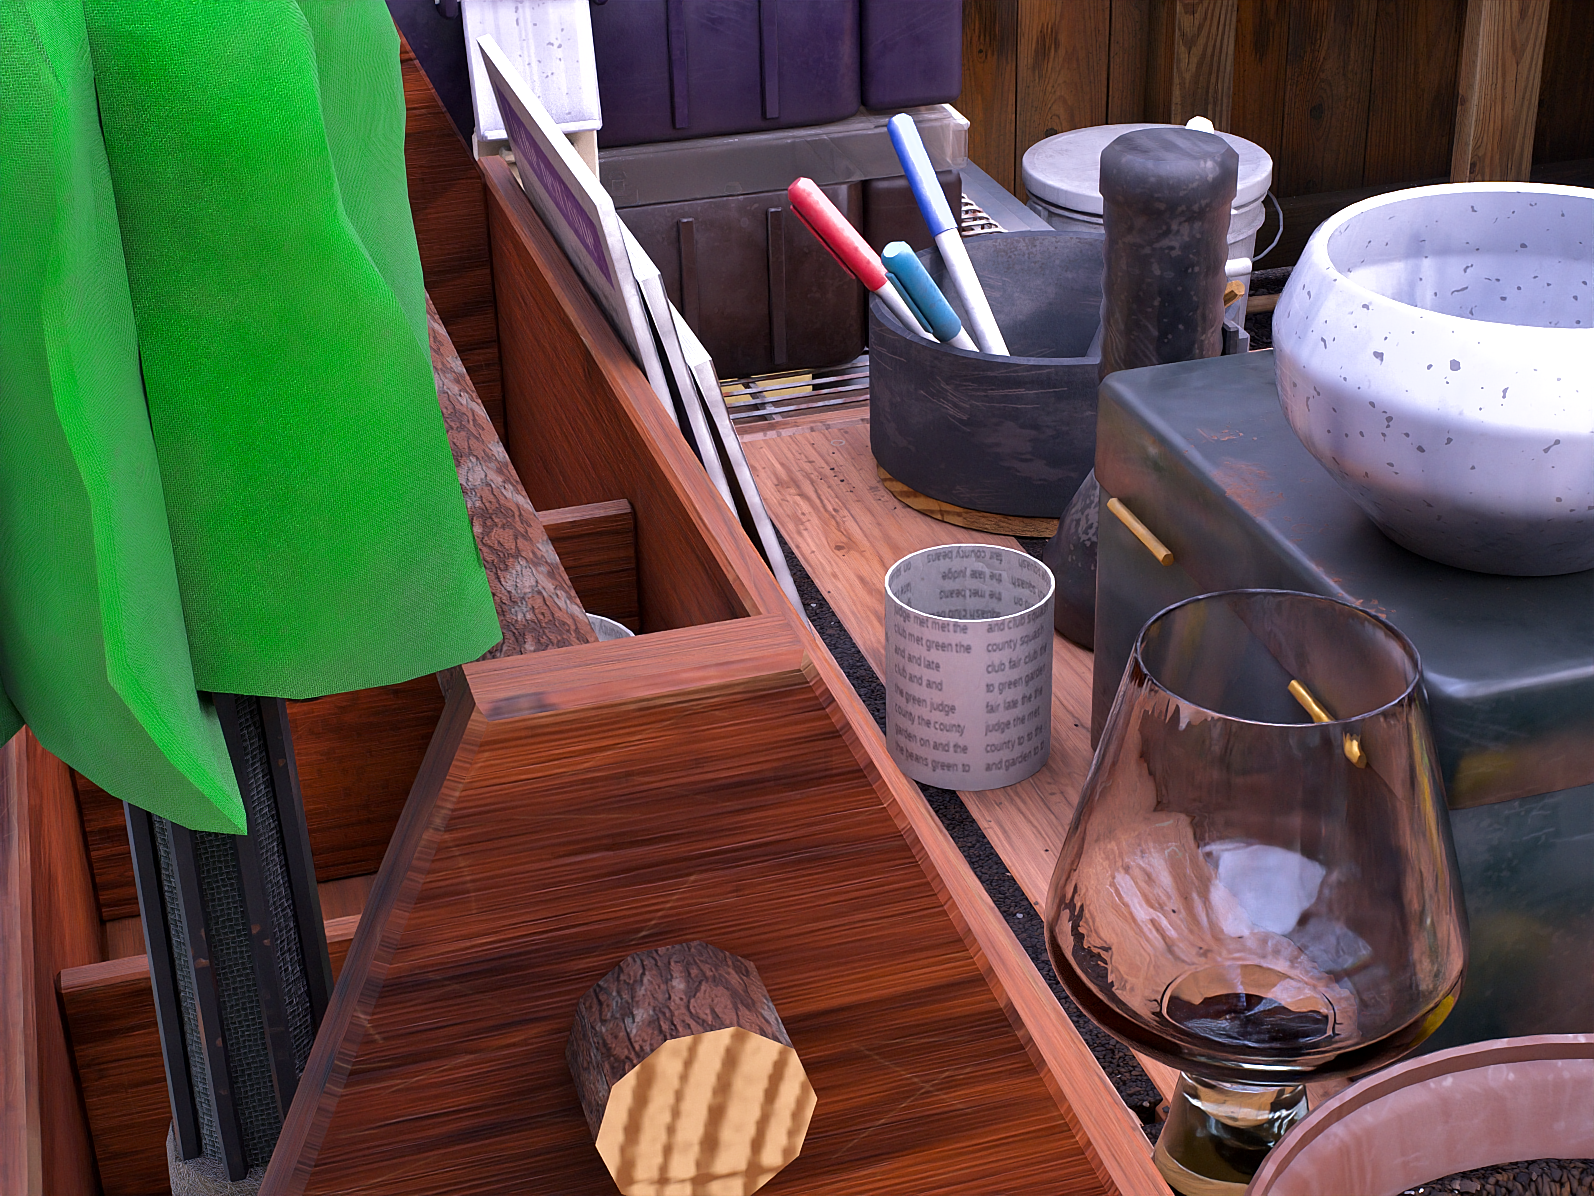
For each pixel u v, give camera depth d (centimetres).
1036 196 294.8
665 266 107.3
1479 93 287.7
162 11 23.8
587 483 77.8
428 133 87.2
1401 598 61.1
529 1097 27.9
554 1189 28.6
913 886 28.2
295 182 24.6
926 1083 29.5
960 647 76.3
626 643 26.7
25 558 25.1
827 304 110.1
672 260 107.2
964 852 75.8
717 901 27.5
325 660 27.3
